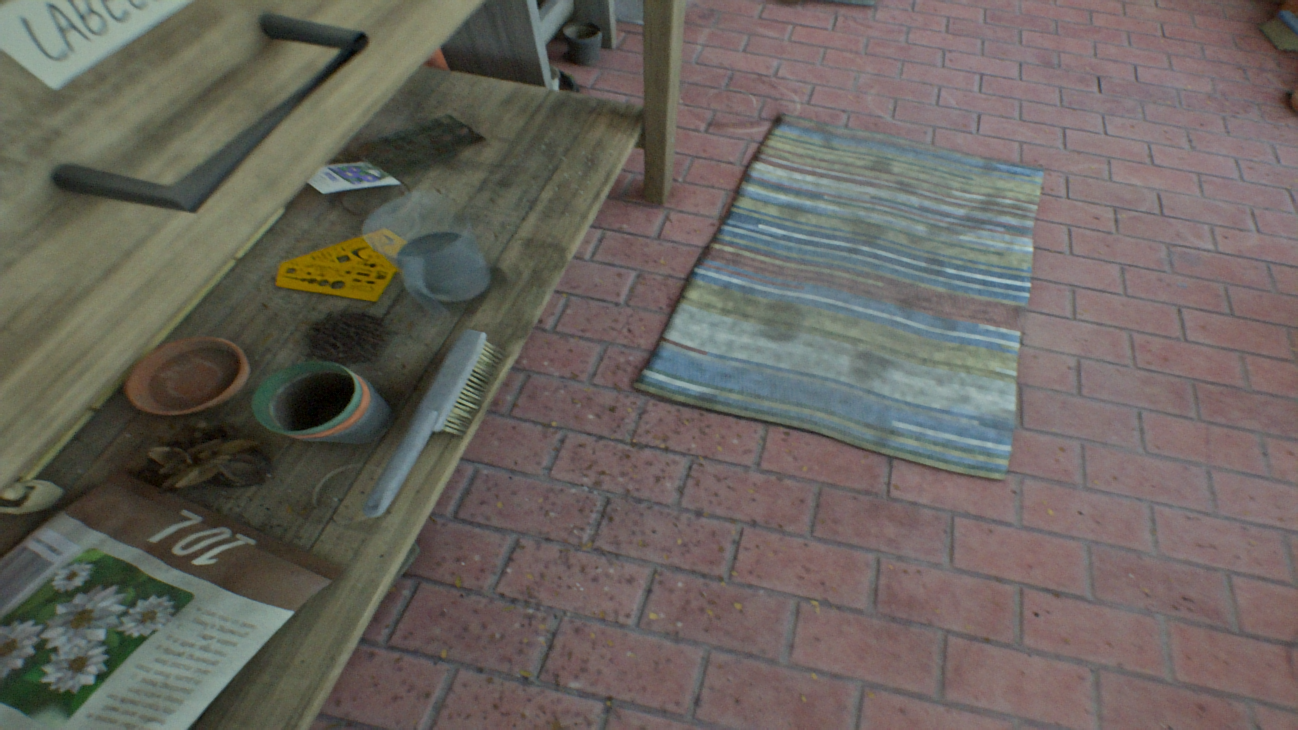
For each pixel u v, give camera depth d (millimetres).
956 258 1140
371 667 726
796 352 1003
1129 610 816
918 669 760
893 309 1065
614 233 1132
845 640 774
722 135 1306
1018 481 908
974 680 756
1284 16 1632
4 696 462
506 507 840
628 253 1107
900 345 1023
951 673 759
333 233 807
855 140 1309
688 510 855
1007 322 1060
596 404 936
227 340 686
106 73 155
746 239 1131
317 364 579
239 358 684
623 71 1411
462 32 1068
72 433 631
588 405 934
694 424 926
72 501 600
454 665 734
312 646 543
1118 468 928
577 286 1057
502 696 718
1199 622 812
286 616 534
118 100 160
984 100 1431
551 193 872
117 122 162
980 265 1131
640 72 1413
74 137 153
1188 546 867
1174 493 911
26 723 454
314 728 690
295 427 581
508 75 1147
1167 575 843
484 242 814
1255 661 788
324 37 192
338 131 242
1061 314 1088
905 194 1229
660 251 1114
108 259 171
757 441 916
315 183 794
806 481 889
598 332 1008
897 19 1608
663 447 903
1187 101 1478
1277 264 1192
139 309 185
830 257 1123
